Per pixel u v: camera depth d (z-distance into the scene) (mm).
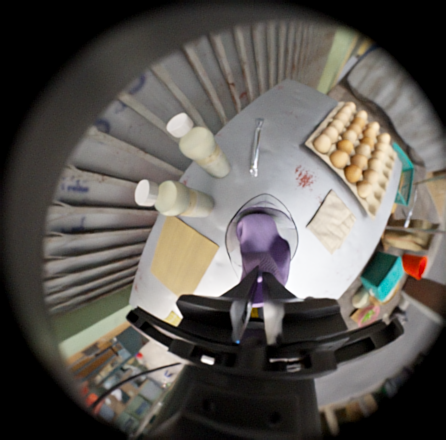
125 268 506
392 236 455
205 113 319
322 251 221
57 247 106
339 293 204
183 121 99
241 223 171
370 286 539
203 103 272
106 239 316
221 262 281
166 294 338
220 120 400
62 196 100
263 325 149
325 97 164
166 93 162
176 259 309
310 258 229
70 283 171
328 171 206
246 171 257
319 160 210
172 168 401
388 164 120
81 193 153
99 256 306
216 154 182
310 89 174
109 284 408
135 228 436
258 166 240
